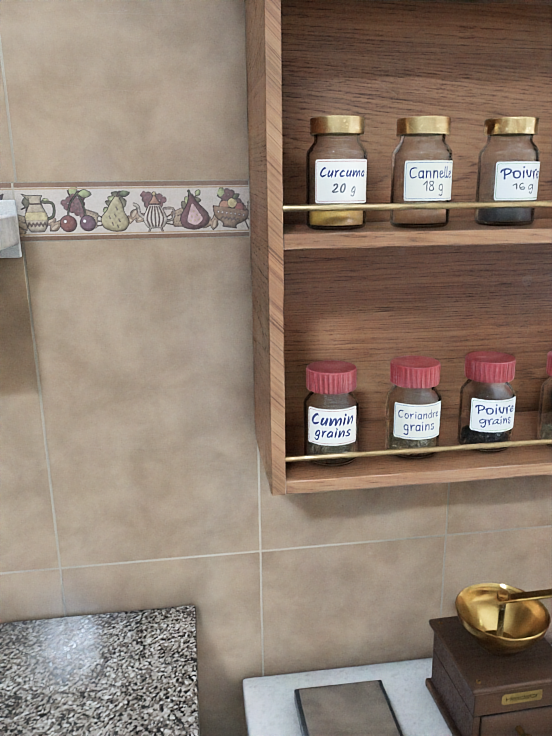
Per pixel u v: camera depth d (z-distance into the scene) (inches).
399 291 30.31
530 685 28.93
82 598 32.53
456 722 31.02
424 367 26.18
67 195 27.47
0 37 25.62
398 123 24.37
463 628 32.44
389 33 27.29
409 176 24.17
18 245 27.45
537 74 28.58
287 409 31.07
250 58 25.48
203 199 28.29
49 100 26.45
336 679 34.70
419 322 30.85
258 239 25.76
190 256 28.87
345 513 33.34
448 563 35.02
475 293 30.86
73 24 25.86
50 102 26.47
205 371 30.34
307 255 29.26
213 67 26.98
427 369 26.17
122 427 30.49
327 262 29.47
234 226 28.77
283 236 22.90
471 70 28.15
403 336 30.92
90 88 26.54
